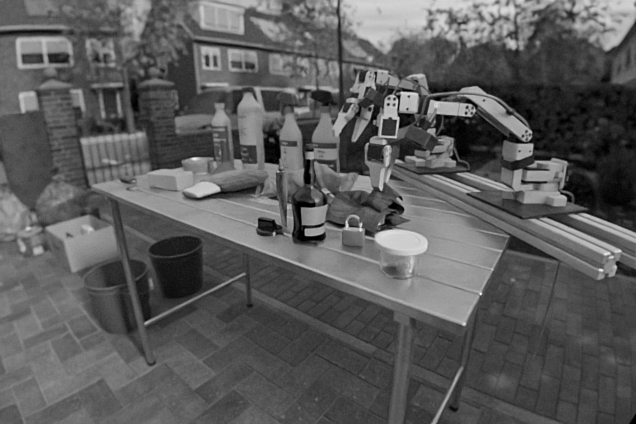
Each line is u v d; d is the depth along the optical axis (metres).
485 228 0.601
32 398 1.012
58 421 0.939
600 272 0.399
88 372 1.169
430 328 1.416
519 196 0.602
